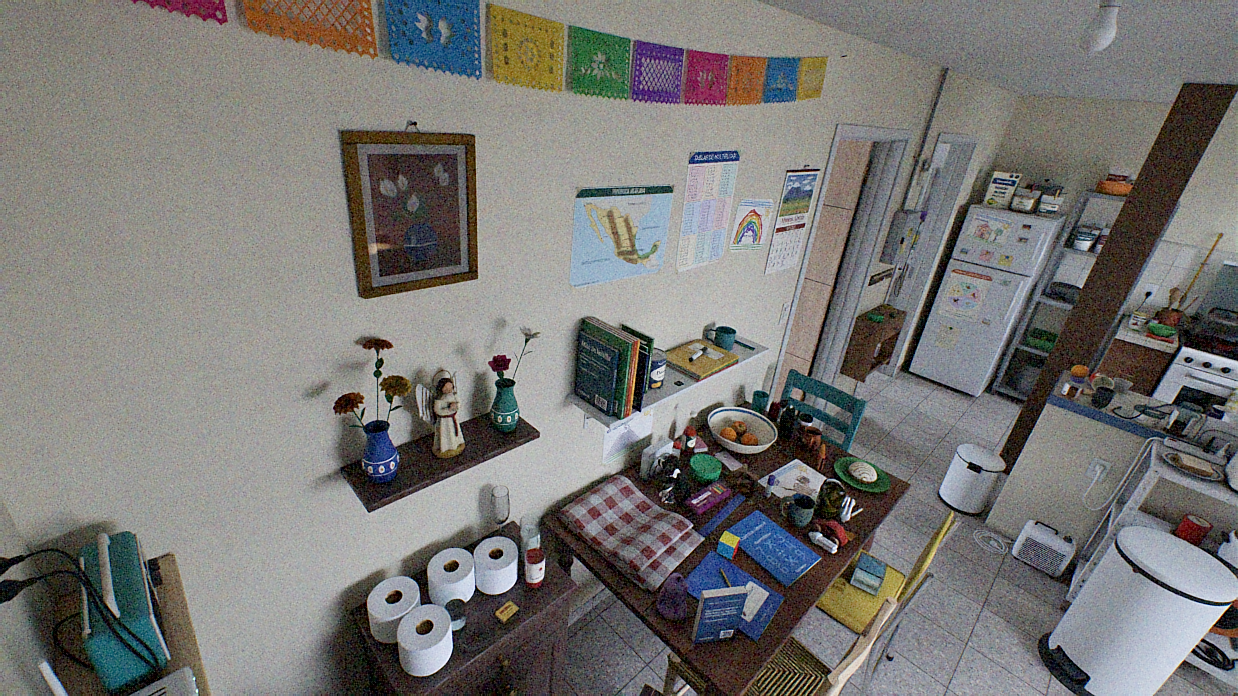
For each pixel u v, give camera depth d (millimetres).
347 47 949
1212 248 3789
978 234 4256
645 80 1448
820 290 3514
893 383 4727
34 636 793
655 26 1426
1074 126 4186
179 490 1021
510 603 1463
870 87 2445
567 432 1801
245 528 1140
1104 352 4187
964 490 3143
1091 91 3518
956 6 1489
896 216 3288
